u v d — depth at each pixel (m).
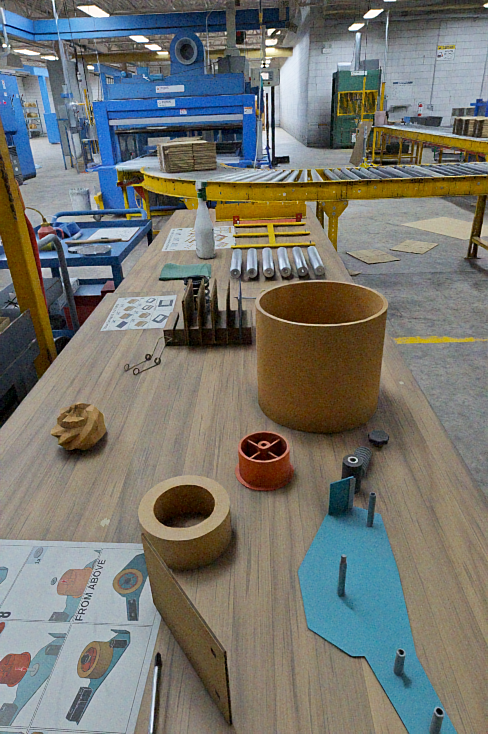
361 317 0.890
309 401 0.784
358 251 5.060
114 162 7.144
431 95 17.210
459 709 0.435
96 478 0.731
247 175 4.187
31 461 0.773
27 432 0.845
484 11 16.086
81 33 12.219
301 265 1.572
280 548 0.602
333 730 0.424
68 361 1.083
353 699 0.446
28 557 0.604
